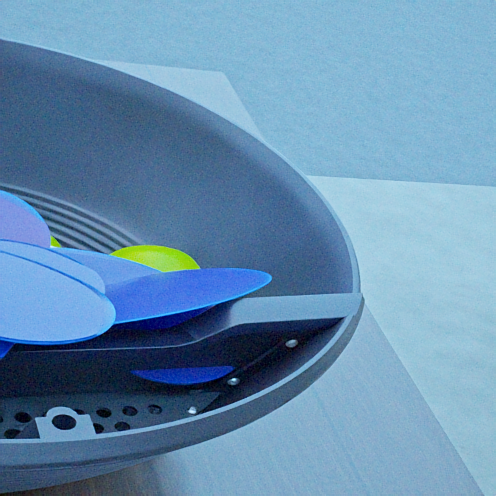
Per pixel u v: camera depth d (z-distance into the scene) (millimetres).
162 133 712
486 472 1882
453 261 2408
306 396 726
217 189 700
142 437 436
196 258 700
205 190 705
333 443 696
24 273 512
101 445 428
